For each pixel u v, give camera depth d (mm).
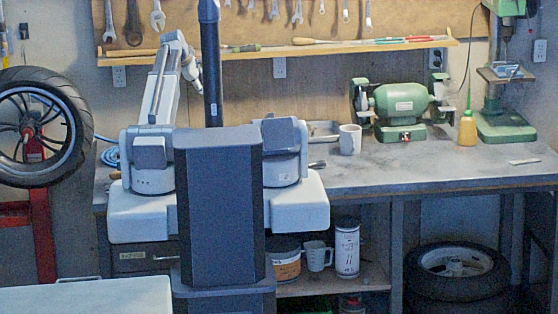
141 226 3090
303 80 4414
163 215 3086
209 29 2987
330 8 4305
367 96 4268
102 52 4267
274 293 3074
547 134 4603
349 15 4322
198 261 3007
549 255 4398
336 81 4430
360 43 4291
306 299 4570
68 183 4452
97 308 2627
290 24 4309
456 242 4526
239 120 4441
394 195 3913
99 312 2609
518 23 4431
